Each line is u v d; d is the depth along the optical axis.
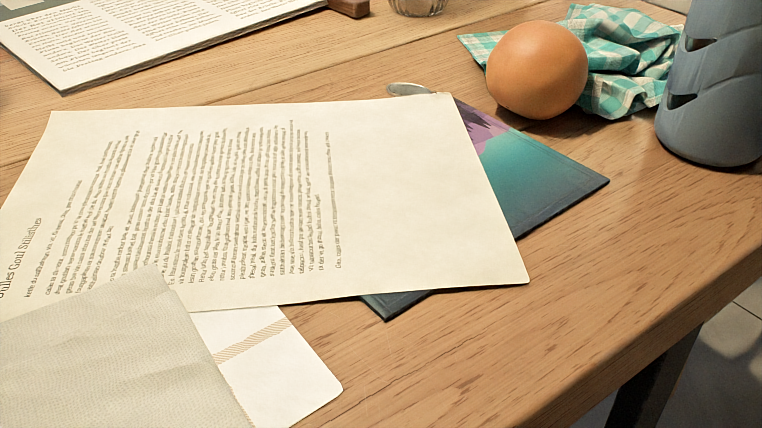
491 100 0.491
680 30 0.561
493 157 0.421
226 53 0.556
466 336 0.304
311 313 0.315
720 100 0.387
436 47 0.569
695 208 0.384
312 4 0.626
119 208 0.379
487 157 0.421
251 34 0.589
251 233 0.360
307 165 0.411
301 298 0.320
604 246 0.356
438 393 0.278
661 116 0.429
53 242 0.354
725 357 1.236
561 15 0.632
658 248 0.355
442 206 0.378
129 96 0.492
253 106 0.477
